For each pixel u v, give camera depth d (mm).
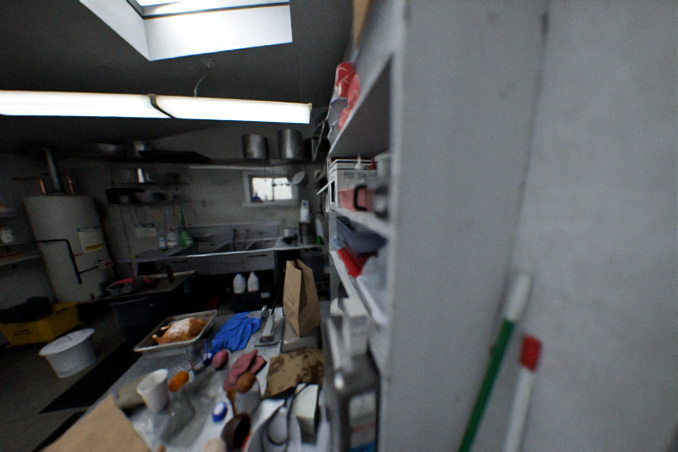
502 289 408
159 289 1654
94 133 1893
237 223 2801
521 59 310
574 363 300
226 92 1850
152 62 1294
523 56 310
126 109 1190
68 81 1240
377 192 442
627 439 241
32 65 1063
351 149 944
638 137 228
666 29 199
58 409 1214
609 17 242
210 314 1105
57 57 1066
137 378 769
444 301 372
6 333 1623
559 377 320
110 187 2323
